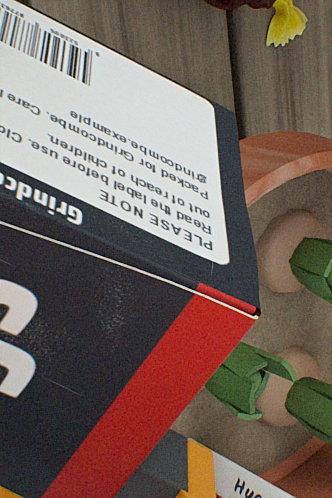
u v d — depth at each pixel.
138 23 0.531
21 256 0.136
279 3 0.568
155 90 0.172
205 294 0.141
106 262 0.137
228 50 0.567
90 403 0.150
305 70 0.600
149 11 0.533
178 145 0.163
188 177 0.158
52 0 0.501
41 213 0.133
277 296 0.466
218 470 0.450
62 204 0.136
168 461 0.170
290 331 0.476
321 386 0.462
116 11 0.522
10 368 0.146
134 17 0.529
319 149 0.417
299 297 0.475
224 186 0.162
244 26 0.568
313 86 0.607
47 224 0.134
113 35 0.525
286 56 0.589
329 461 0.497
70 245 0.136
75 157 0.146
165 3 0.537
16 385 0.148
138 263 0.138
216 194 0.159
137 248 0.138
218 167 0.165
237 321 0.142
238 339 0.144
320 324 0.485
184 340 0.144
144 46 0.537
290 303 0.472
